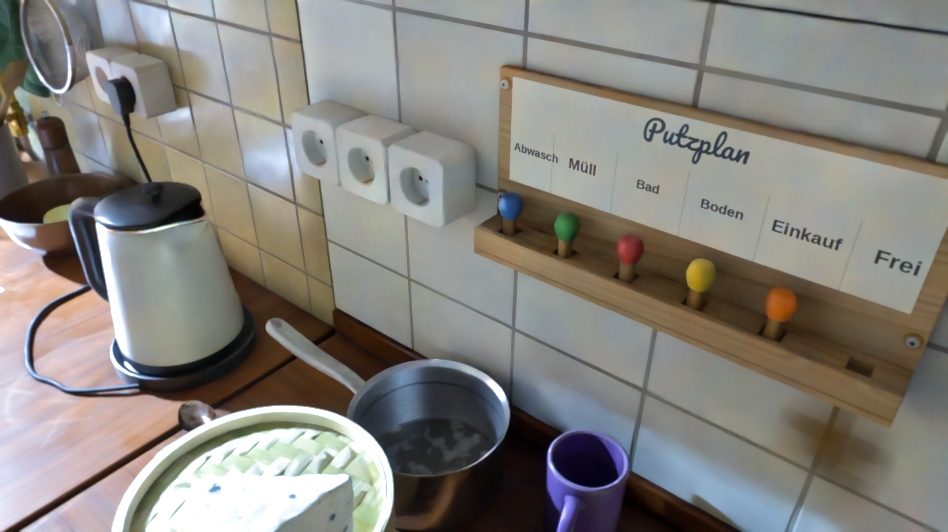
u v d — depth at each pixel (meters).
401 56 0.670
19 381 0.873
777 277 0.507
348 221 0.842
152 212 0.785
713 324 0.518
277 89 0.825
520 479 0.742
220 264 0.860
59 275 1.081
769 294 0.492
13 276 1.078
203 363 0.864
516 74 0.581
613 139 0.546
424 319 0.826
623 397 0.669
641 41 0.508
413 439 0.784
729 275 0.531
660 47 0.500
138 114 0.982
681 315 0.533
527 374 0.746
